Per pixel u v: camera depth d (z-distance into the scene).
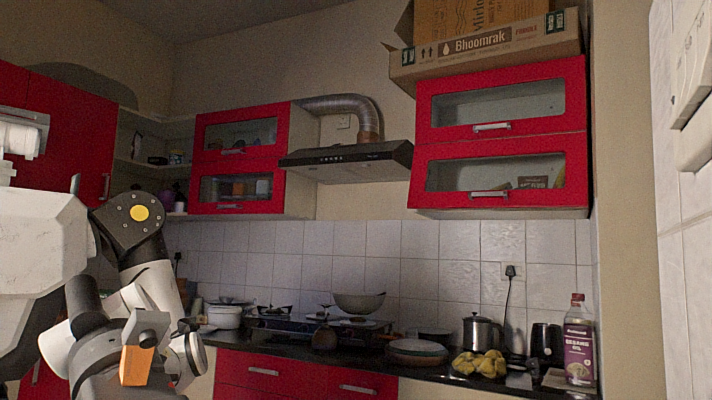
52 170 2.179
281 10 2.762
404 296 2.240
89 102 2.350
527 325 1.971
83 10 2.684
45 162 2.152
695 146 0.222
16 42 2.364
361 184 2.442
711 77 0.195
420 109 1.984
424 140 1.955
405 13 2.104
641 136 1.349
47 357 0.520
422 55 1.921
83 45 2.676
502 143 1.791
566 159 1.654
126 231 0.797
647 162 1.333
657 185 0.375
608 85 1.408
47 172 2.159
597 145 1.398
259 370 1.819
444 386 1.515
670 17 0.320
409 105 2.377
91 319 0.497
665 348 0.363
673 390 0.339
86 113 2.334
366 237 2.379
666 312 0.354
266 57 2.879
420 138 1.965
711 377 0.243
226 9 2.782
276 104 2.360
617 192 1.356
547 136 1.720
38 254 0.678
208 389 1.964
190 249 2.942
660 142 0.360
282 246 2.616
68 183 2.244
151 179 3.058
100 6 2.779
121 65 2.893
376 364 1.626
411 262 2.248
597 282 1.411
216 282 2.804
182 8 2.798
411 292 2.227
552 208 1.706
